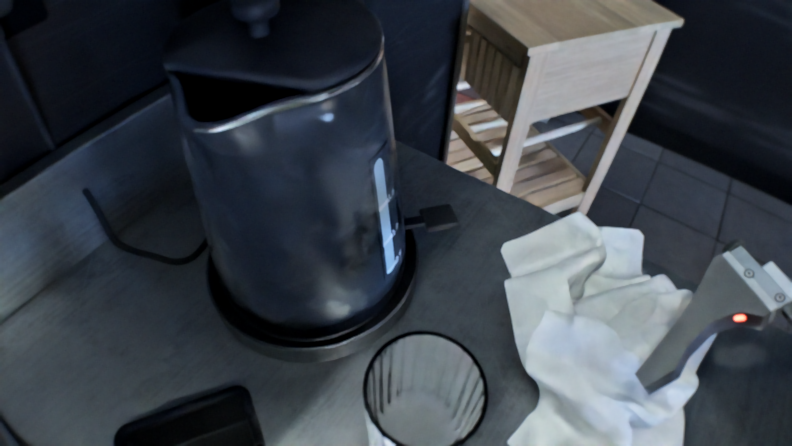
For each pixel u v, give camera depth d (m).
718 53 1.563
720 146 1.767
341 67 0.214
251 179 0.232
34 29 0.307
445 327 0.369
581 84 0.908
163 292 0.387
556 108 0.930
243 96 0.327
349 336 0.341
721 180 1.804
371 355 0.353
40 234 0.360
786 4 1.322
